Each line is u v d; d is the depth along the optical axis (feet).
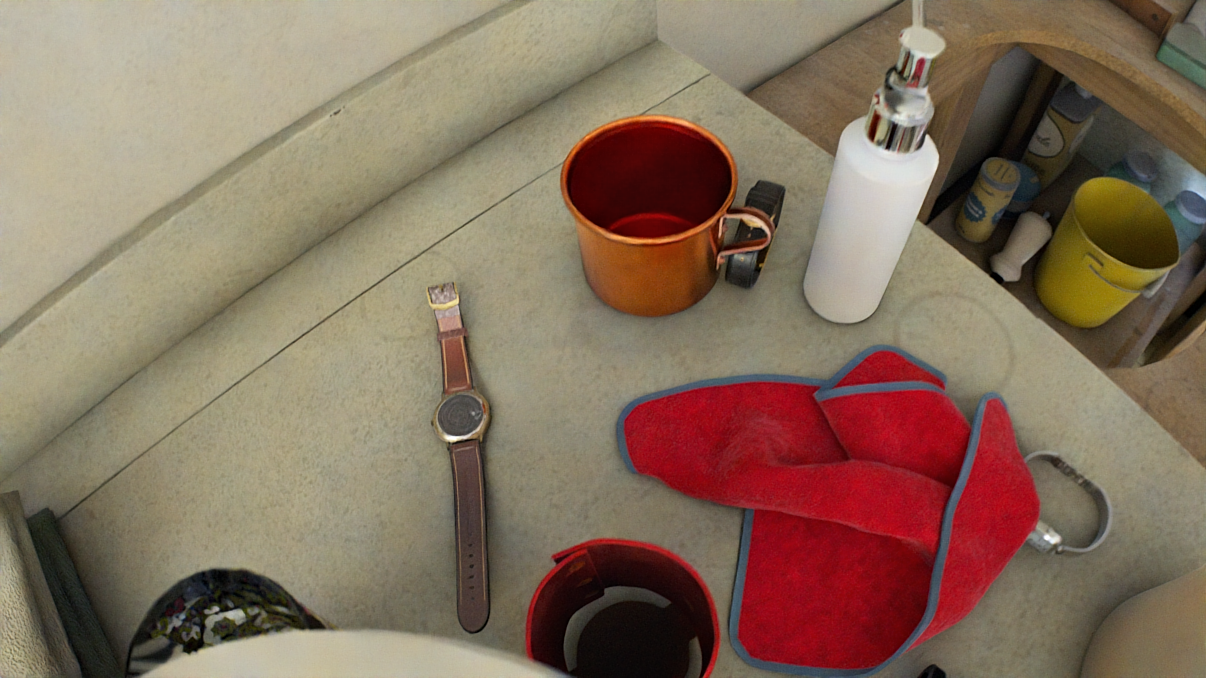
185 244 1.332
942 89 2.618
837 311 1.323
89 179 1.143
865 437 1.176
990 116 4.463
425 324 1.447
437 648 0.452
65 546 1.237
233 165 1.323
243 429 1.366
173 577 1.223
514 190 1.602
